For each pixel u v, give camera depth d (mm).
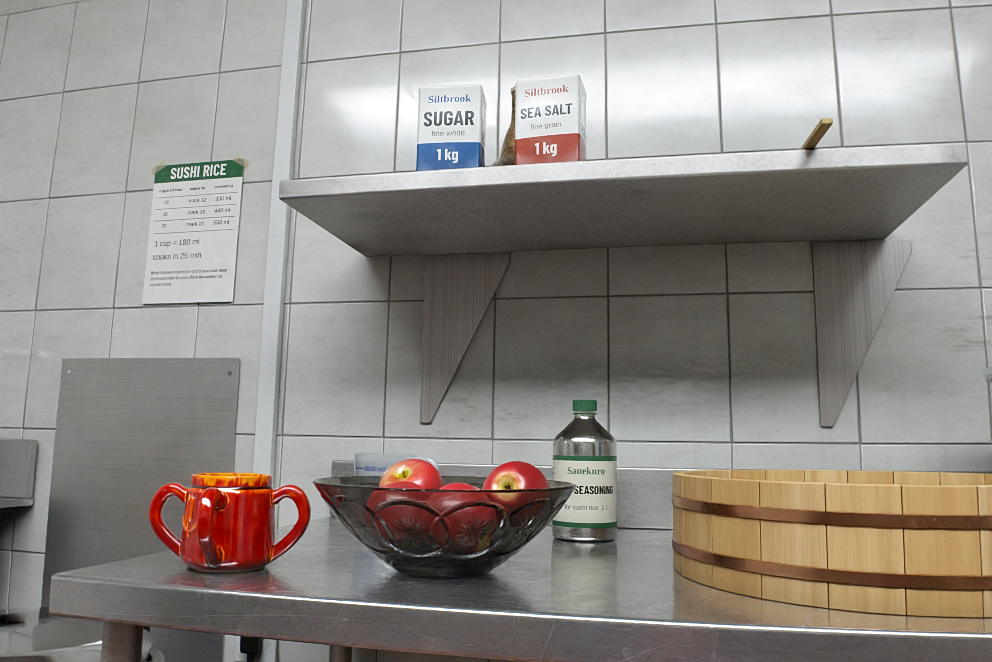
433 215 1118
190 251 1462
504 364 1298
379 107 1429
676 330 1245
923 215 1189
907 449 1141
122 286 1490
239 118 1493
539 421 1270
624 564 827
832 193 982
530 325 1299
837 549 602
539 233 1204
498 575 747
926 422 1140
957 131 1197
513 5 1403
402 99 1421
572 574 759
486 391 1297
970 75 1206
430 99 1071
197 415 1401
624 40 1345
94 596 664
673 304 1253
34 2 1669
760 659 541
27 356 1515
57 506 1437
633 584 707
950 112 1204
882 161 885
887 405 1157
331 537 1012
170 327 1451
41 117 1608
